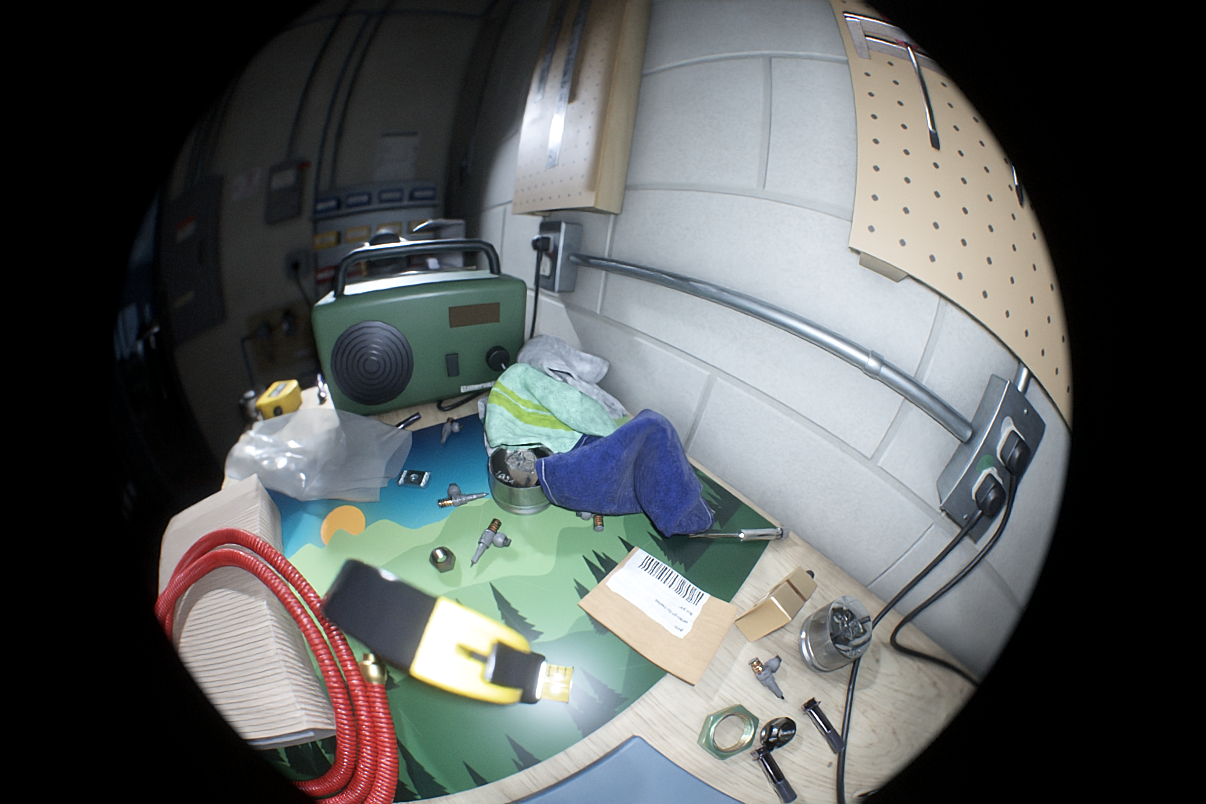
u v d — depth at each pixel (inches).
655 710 4.10
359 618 2.35
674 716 3.88
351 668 2.95
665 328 13.20
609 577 7.59
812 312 7.68
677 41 5.61
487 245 13.83
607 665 5.26
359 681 2.79
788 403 9.25
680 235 11.01
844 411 7.42
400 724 2.43
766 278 8.71
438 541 7.77
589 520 9.64
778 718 2.99
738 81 5.39
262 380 30.38
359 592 2.72
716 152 8.07
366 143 24.82
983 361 2.28
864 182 3.35
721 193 8.80
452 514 8.83
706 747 2.70
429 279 12.58
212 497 3.26
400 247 11.04
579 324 18.36
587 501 8.73
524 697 3.69
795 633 5.56
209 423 20.18
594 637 5.99
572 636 5.95
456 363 13.77
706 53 5.27
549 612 6.51
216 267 12.93
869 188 3.32
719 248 9.82
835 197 5.39
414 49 15.21
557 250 15.66
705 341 11.67
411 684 3.61
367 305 9.75
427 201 34.12
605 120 9.06
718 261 10.06
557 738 3.27
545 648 5.54
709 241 10.05
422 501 8.97
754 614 5.69
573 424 11.71
